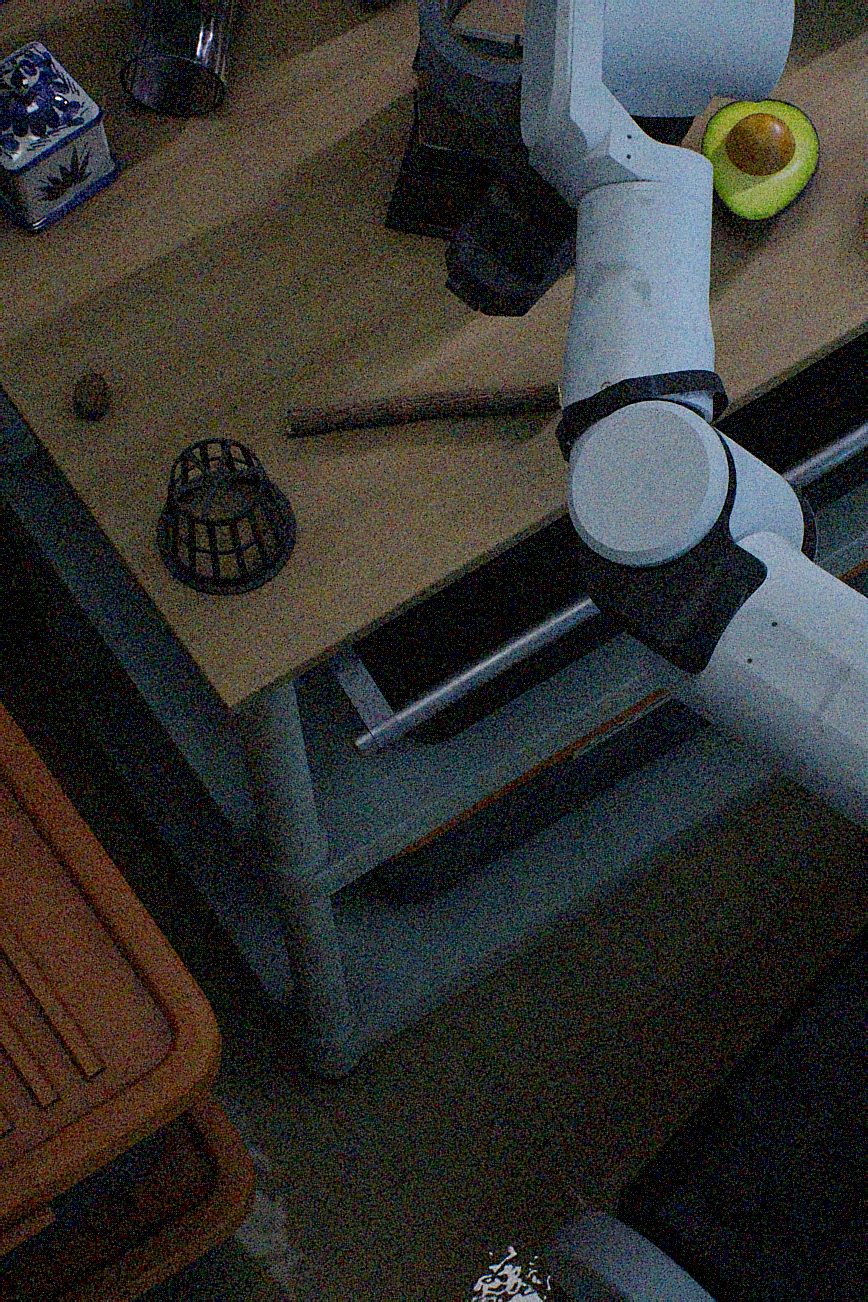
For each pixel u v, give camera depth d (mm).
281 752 2057
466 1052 2733
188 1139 2385
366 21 2042
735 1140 2479
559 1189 2682
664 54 1556
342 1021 2605
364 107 2016
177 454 1917
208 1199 2355
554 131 1533
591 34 1532
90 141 1954
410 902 2684
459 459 1912
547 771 2541
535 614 2307
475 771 2291
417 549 1888
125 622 2346
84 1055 2074
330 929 2409
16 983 2102
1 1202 2031
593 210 1536
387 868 2574
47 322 1957
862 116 2004
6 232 1984
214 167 2000
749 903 2782
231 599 1877
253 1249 2667
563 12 1534
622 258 1519
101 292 1965
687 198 1530
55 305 1962
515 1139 2700
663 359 1504
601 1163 2690
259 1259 2664
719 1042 2731
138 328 1954
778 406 2369
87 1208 2321
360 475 1909
